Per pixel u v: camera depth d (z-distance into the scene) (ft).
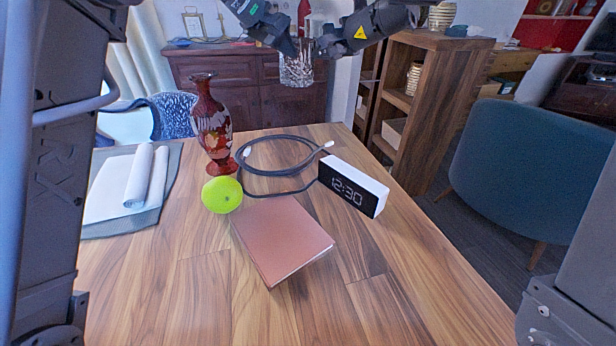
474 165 3.749
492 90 7.282
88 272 1.042
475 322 0.921
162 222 1.278
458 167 4.184
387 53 4.074
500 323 0.921
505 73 7.610
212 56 4.041
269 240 1.149
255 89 4.564
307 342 0.853
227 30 5.026
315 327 0.893
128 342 0.839
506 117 3.105
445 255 1.160
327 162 1.465
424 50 4.170
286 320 0.909
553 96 8.708
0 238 0.202
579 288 0.440
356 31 1.246
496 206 3.582
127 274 1.039
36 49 0.404
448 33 3.302
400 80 4.389
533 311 0.510
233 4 1.263
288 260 1.065
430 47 3.170
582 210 2.931
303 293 0.993
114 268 1.060
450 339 0.873
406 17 1.087
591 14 7.815
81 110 0.445
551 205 3.067
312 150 1.873
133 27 4.189
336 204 1.424
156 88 4.845
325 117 5.953
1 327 0.201
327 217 1.338
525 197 3.219
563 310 0.454
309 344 0.849
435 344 0.859
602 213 0.401
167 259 1.102
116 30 0.540
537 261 3.890
